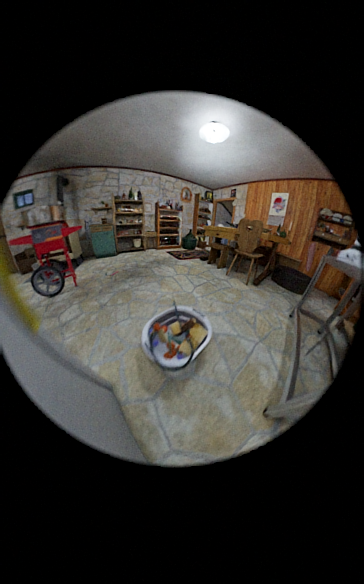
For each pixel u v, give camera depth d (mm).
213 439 183
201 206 3350
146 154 1430
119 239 2621
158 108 483
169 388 390
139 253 2633
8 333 55
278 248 1989
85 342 541
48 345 134
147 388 382
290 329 645
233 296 1118
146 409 296
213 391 371
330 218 859
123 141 985
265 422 192
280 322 733
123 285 1227
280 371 386
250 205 2299
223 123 623
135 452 116
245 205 2416
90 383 213
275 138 558
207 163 1672
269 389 320
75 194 1590
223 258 1840
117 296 1029
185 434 211
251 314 857
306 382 269
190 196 2968
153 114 564
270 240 1021
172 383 413
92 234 1886
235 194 2565
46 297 844
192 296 1103
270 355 494
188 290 1204
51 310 704
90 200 1833
